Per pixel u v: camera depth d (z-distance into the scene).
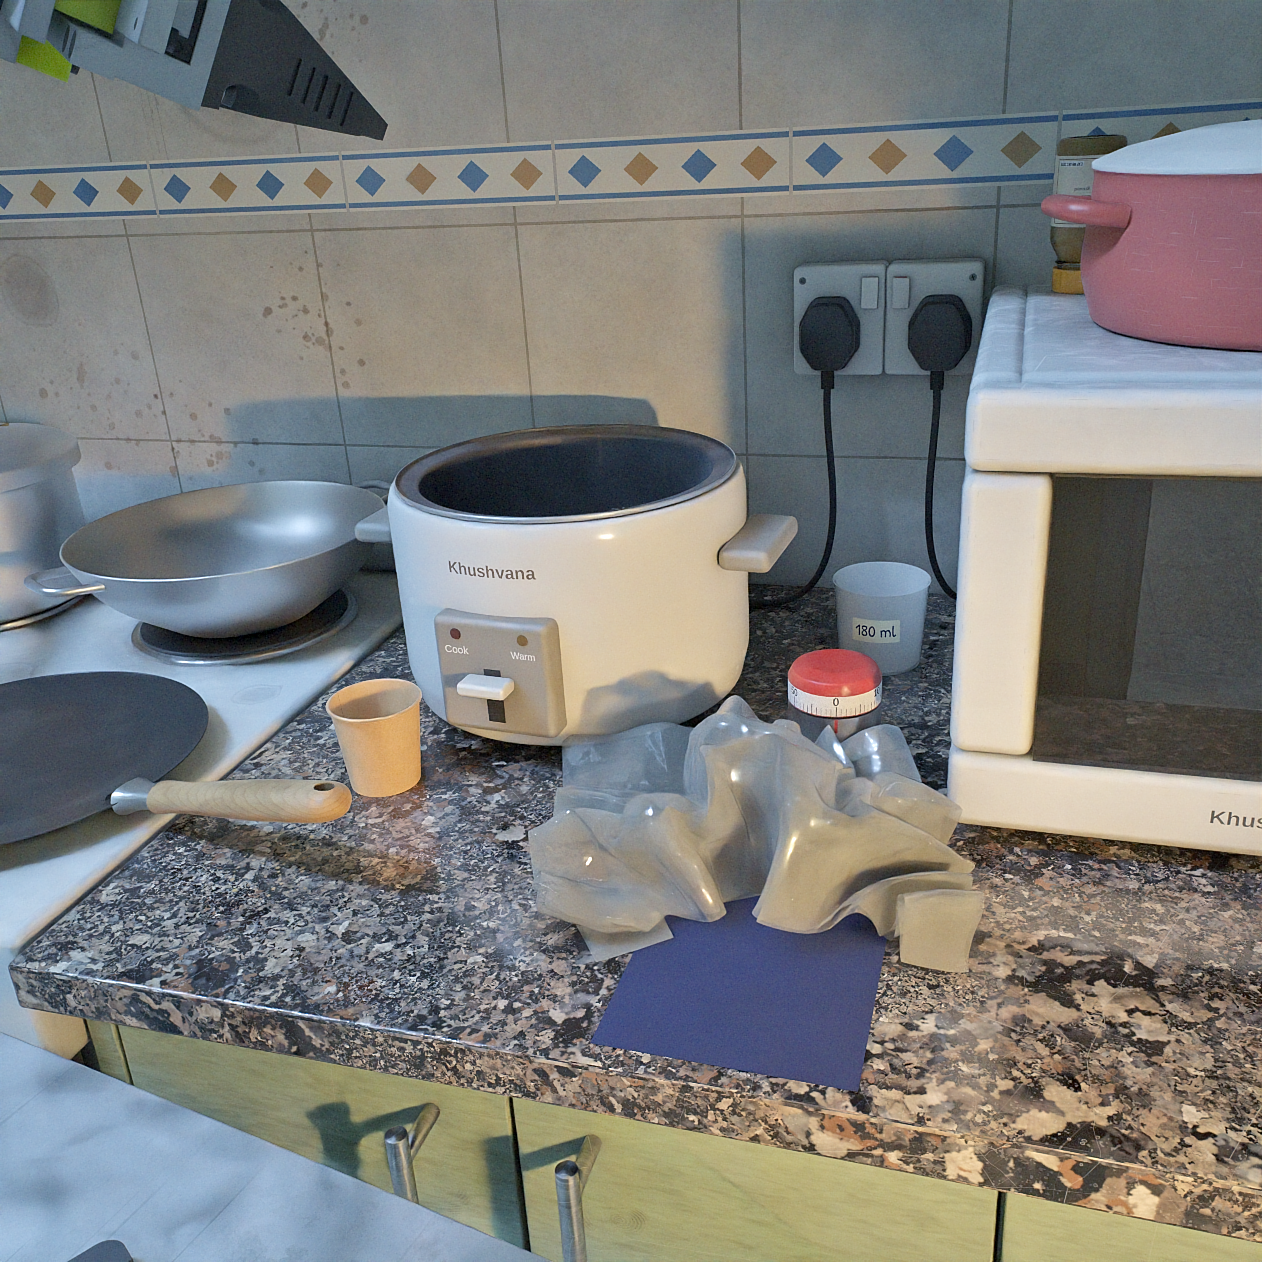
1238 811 0.655
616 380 1.090
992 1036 0.572
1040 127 0.916
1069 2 0.881
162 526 1.149
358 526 0.909
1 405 1.301
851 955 0.630
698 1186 0.635
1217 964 0.610
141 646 1.046
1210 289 0.636
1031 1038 0.570
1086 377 0.624
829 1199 0.612
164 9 0.286
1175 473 0.600
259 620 1.006
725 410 1.071
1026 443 0.612
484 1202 0.689
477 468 0.950
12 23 0.313
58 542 1.124
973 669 0.667
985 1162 0.523
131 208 1.164
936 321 0.938
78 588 0.953
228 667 1.006
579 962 0.638
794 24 0.937
